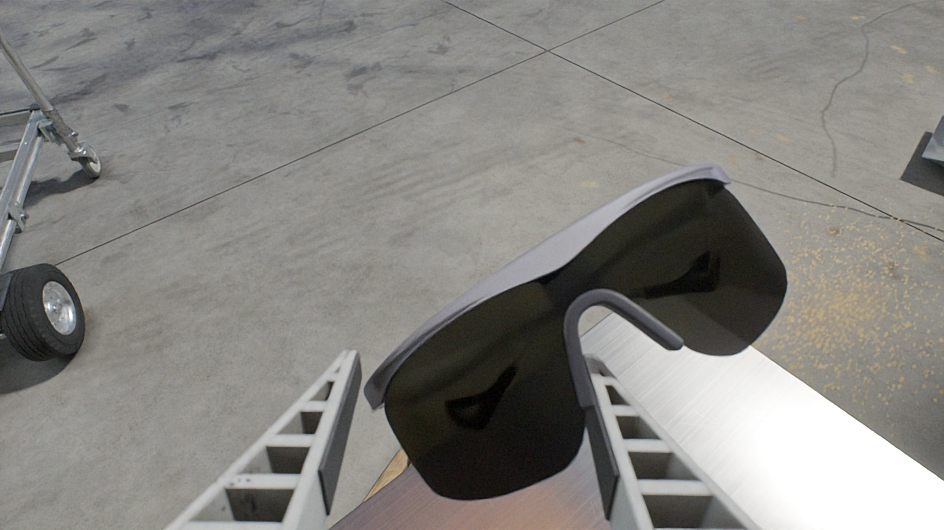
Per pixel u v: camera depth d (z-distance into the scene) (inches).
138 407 53.48
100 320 61.24
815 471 16.12
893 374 53.22
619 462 4.83
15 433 51.99
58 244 70.19
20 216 60.54
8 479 48.90
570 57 100.82
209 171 80.03
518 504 15.75
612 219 5.85
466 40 107.16
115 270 66.60
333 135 85.51
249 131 87.11
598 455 5.36
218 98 94.70
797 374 53.58
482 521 15.46
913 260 63.40
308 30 112.84
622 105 88.76
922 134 80.48
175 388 54.83
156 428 51.87
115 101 95.17
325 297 62.48
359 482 47.66
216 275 65.46
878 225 67.59
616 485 4.81
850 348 55.43
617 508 4.80
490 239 68.17
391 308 61.04
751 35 104.55
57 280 56.95
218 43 109.98
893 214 68.86
